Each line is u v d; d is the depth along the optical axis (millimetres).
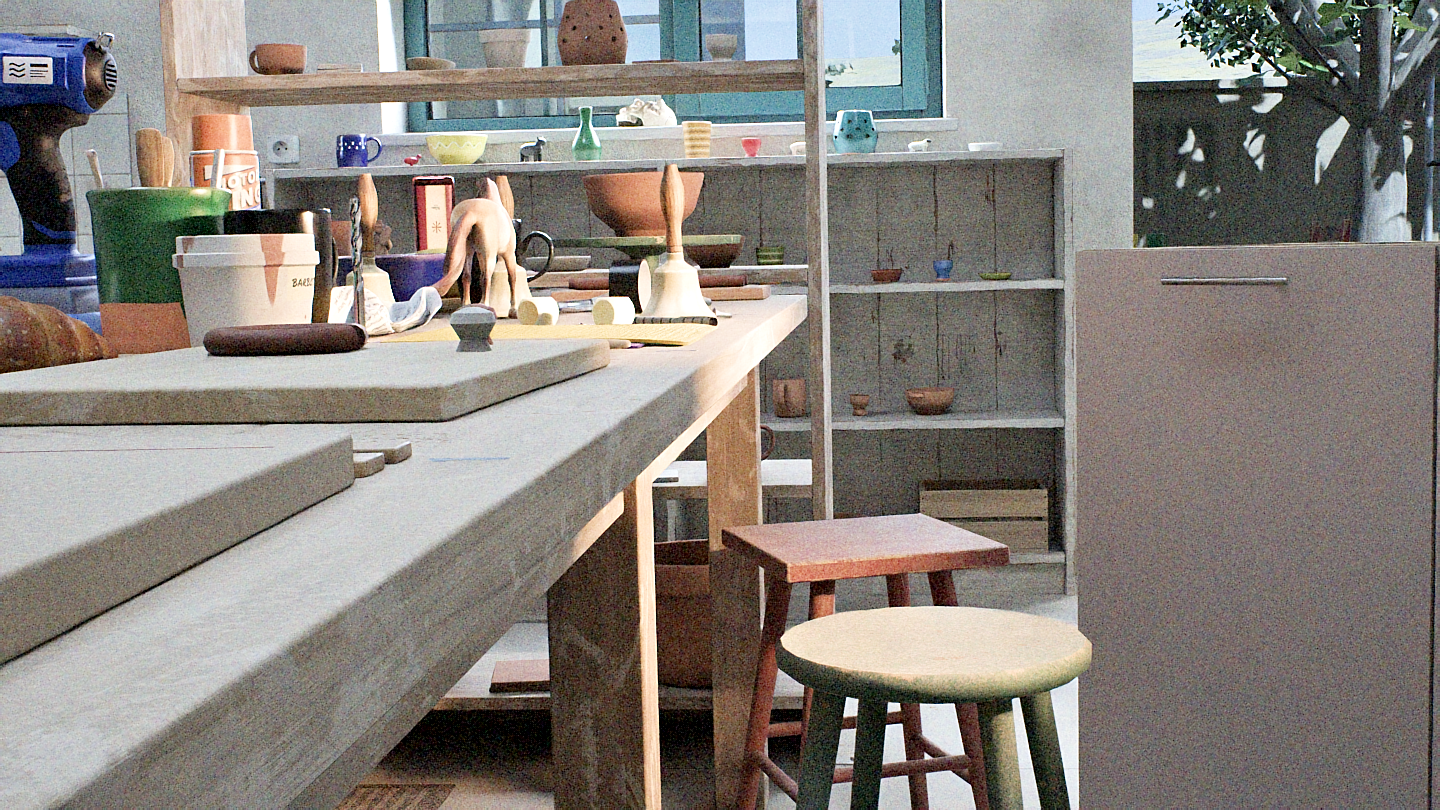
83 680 325
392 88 2799
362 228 1867
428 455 671
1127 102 4226
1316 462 1897
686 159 4077
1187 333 2000
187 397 812
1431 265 1786
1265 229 8136
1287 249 1901
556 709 1359
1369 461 1852
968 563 2205
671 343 1357
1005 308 4281
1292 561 1927
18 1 4404
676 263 1782
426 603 460
